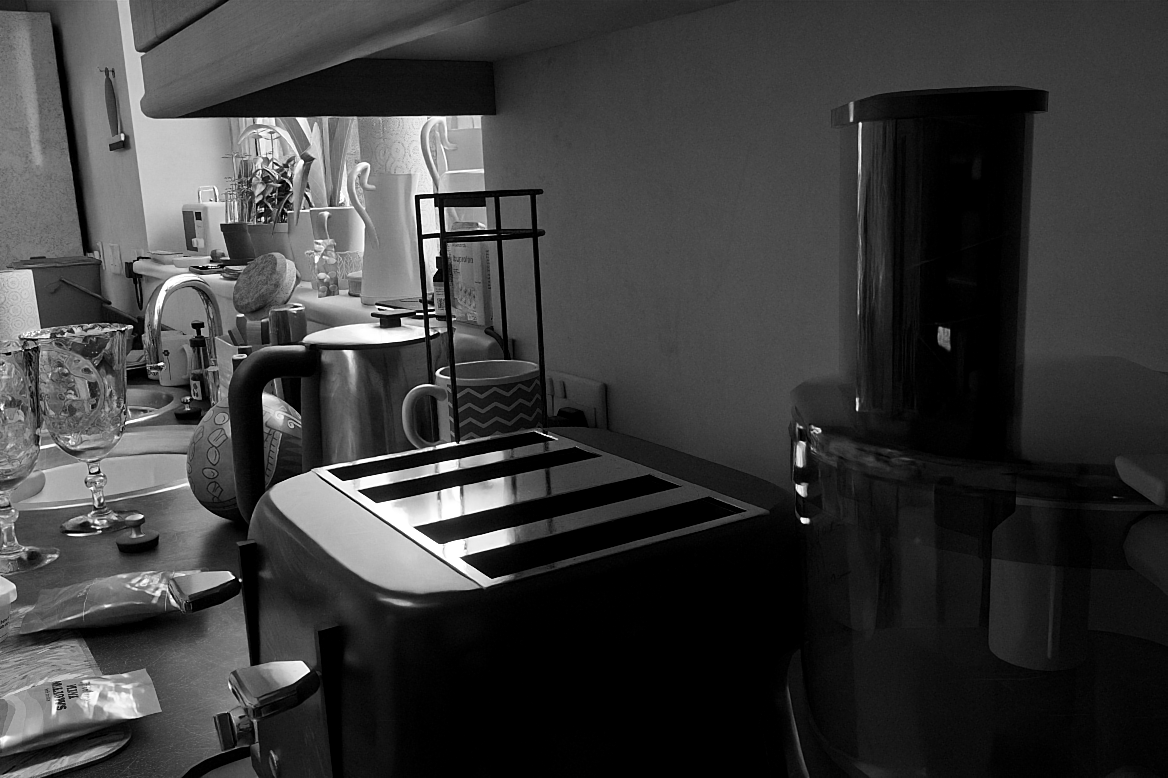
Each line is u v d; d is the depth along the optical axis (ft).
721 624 1.652
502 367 2.893
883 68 2.001
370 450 3.123
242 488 3.069
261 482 3.091
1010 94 0.994
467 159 4.359
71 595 3.089
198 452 3.825
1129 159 1.629
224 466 3.773
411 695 1.439
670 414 2.745
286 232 6.635
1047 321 1.788
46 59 10.325
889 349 1.093
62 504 4.309
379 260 4.461
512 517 1.860
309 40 1.638
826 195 2.171
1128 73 1.611
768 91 2.269
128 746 2.399
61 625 2.949
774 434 2.414
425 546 1.662
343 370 3.104
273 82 1.990
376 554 1.644
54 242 10.597
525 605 1.486
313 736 1.670
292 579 1.730
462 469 2.105
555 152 3.031
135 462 5.524
